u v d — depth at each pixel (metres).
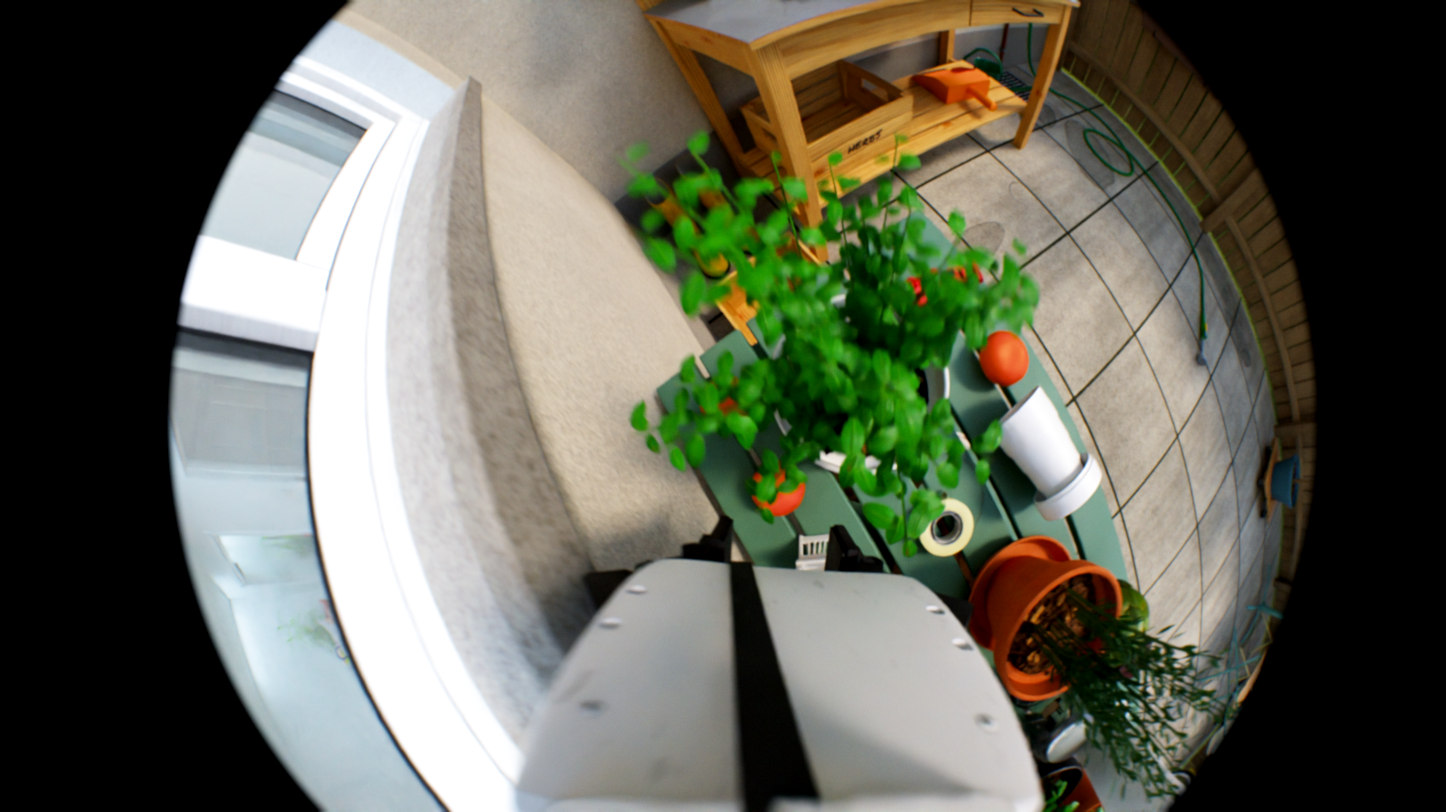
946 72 0.749
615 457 0.294
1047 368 0.849
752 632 0.060
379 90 0.170
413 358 0.161
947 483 0.108
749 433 0.133
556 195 0.535
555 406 0.257
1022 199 0.872
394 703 0.078
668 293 0.903
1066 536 0.263
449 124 0.239
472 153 0.236
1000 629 0.199
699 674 0.053
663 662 0.056
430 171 0.218
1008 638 0.181
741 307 1.148
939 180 0.974
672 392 0.405
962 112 0.742
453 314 0.151
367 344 0.174
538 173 0.507
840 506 0.342
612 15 0.407
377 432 0.162
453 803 0.058
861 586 0.096
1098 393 0.778
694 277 0.093
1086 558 0.250
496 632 0.121
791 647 0.062
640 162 0.905
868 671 0.054
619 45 0.502
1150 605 0.589
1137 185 0.639
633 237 0.950
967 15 0.281
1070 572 0.171
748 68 0.425
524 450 0.159
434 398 0.145
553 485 0.164
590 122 0.685
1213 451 0.510
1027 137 0.784
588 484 0.243
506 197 0.347
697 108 0.807
